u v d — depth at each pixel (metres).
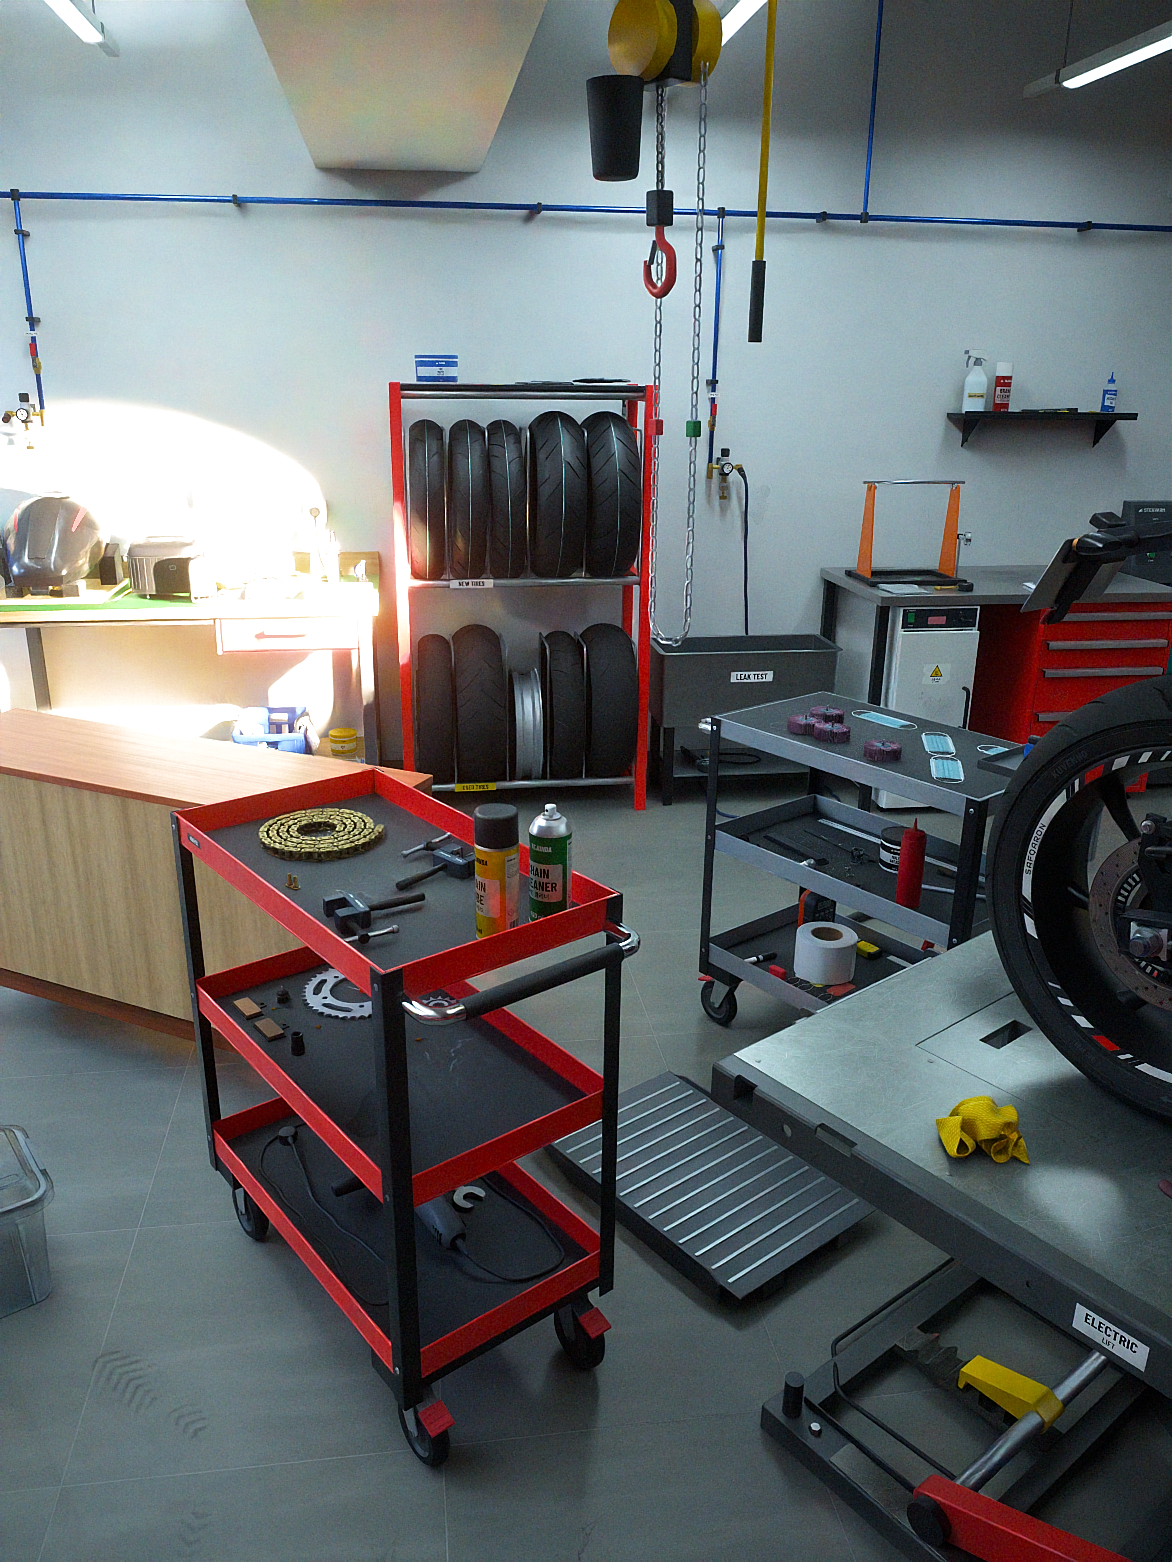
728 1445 1.917
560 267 4.483
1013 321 4.791
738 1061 1.754
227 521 4.617
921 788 2.444
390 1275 1.723
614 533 4.235
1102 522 1.534
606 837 4.432
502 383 4.592
